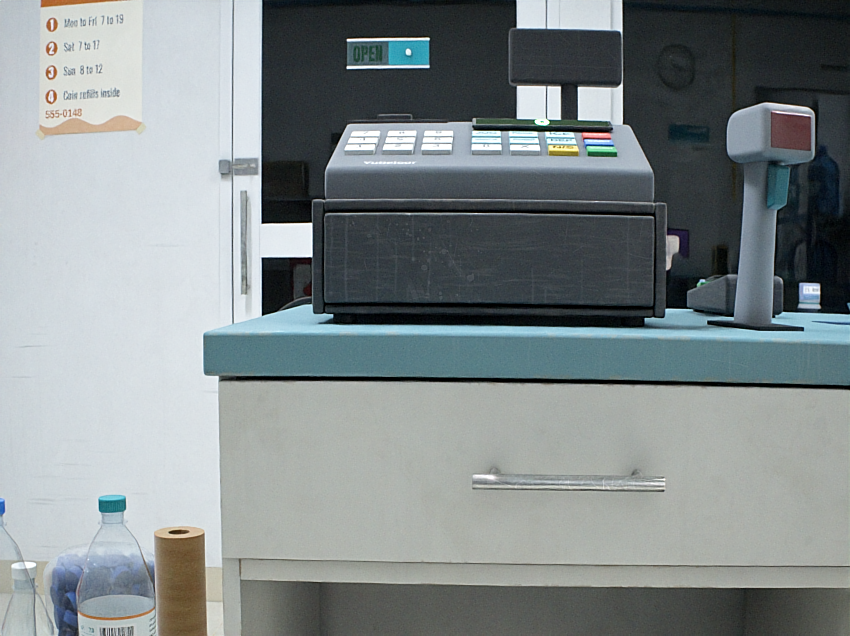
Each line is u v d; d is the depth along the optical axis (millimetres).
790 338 1019
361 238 1128
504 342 1032
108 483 3816
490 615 1639
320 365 1046
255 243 3680
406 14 3561
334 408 1052
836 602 1170
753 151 1103
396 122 1320
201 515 3807
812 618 1260
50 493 3835
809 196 3591
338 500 1063
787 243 3616
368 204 1135
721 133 3587
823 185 3583
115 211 3697
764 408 1025
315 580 1093
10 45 3648
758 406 1025
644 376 1027
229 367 1052
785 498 1034
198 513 3807
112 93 3645
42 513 3846
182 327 3731
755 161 1127
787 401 1023
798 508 1034
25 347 3776
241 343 1049
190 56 3616
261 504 1069
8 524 3860
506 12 3539
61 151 3683
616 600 1624
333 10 3575
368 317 1279
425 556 1064
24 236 3728
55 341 3766
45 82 3654
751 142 1104
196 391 3755
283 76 3613
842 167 3571
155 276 3716
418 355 1039
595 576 1074
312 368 1047
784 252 3621
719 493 1038
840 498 1030
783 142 1089
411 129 1291
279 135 3638
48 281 3742
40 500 3841
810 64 3535
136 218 3695
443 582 1085
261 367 1050
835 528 1034
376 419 1051
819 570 1058
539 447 1044
